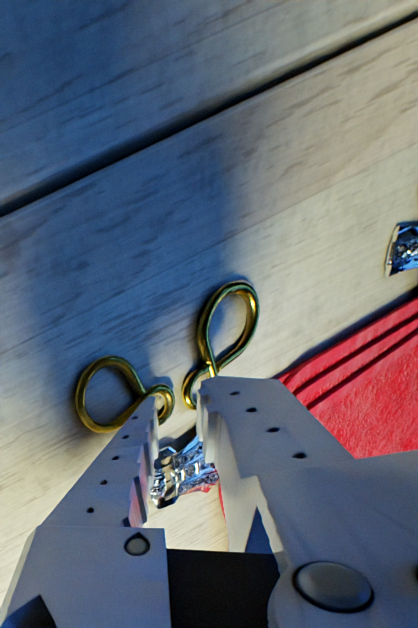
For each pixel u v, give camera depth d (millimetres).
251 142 78
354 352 112
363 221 96
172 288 88
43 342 84
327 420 117
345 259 100
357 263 102
